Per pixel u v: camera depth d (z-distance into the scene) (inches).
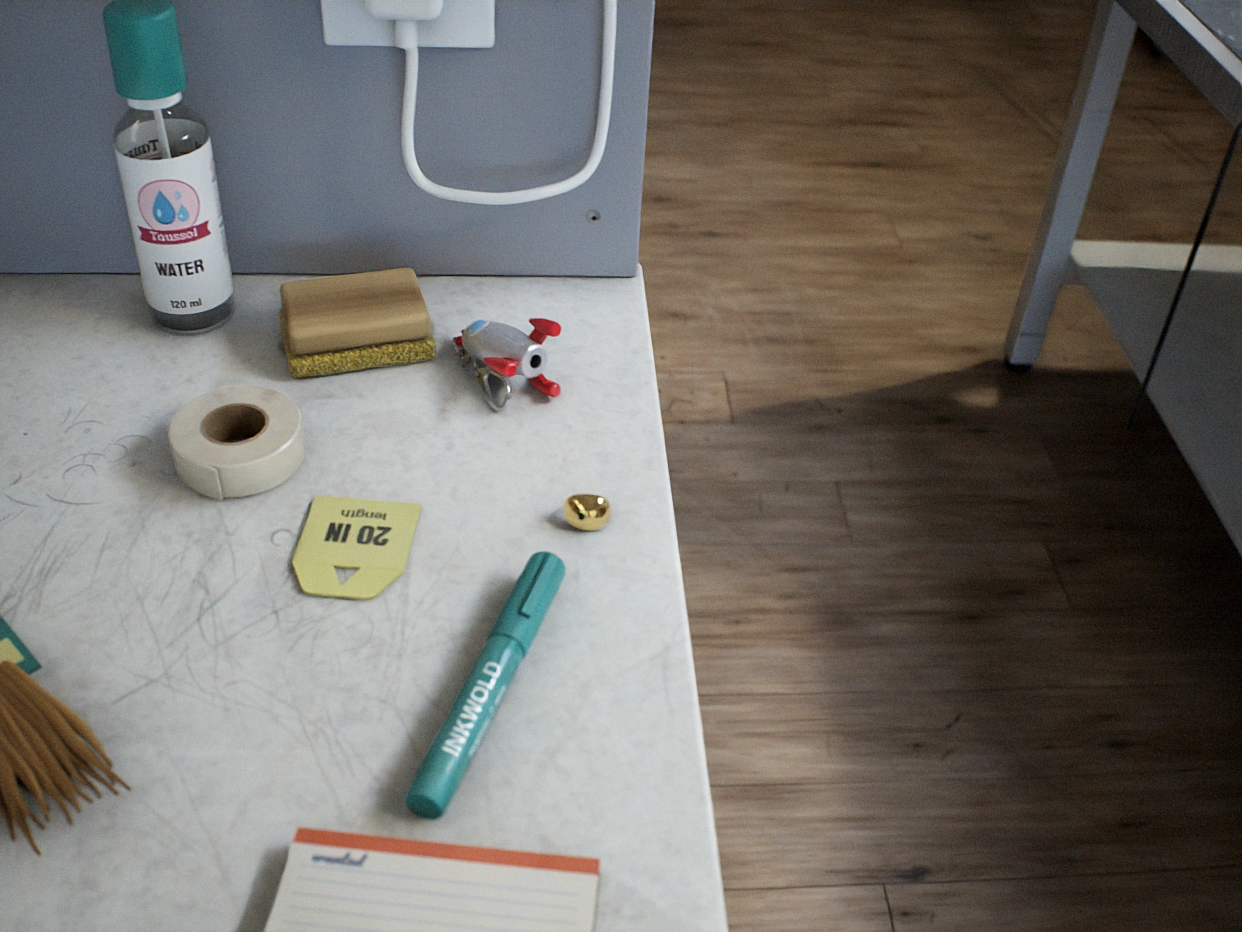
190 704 18.98
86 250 27.43
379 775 18.20
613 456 23.97
